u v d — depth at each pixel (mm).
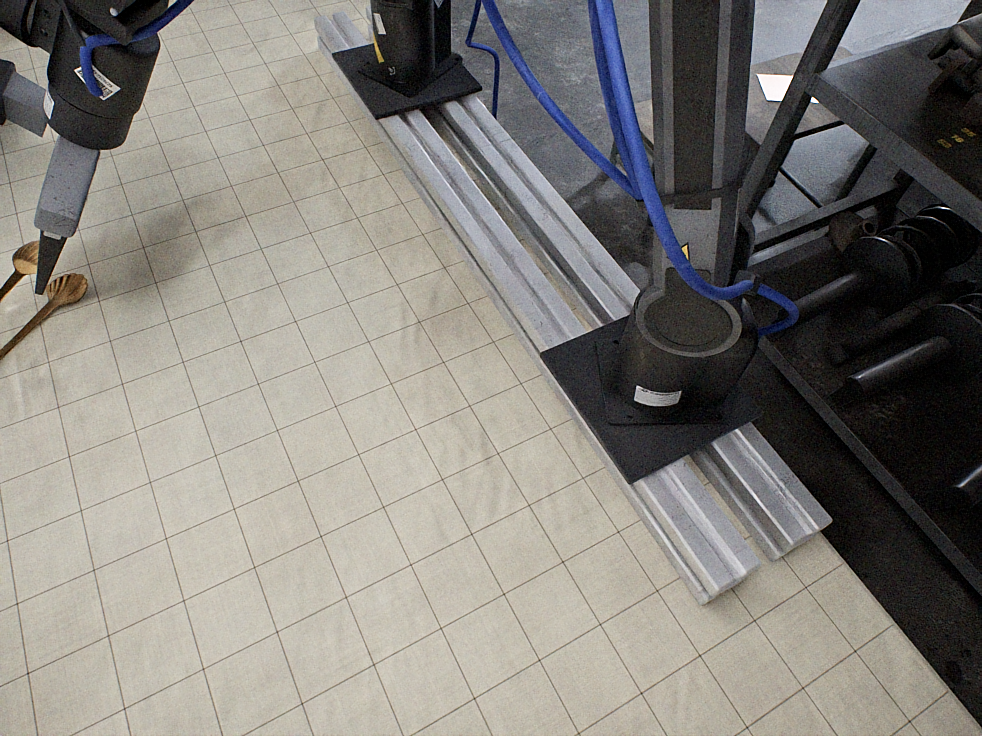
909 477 1300
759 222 1918
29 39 413
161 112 753
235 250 642
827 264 1614
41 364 560
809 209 1960
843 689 450
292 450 527
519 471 527
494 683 441
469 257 632
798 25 2544
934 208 1547
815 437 1526
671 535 472
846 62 1183
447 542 492
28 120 447
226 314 599
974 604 1328
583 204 1921
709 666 453
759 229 1901
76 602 455
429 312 612
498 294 607
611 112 307
